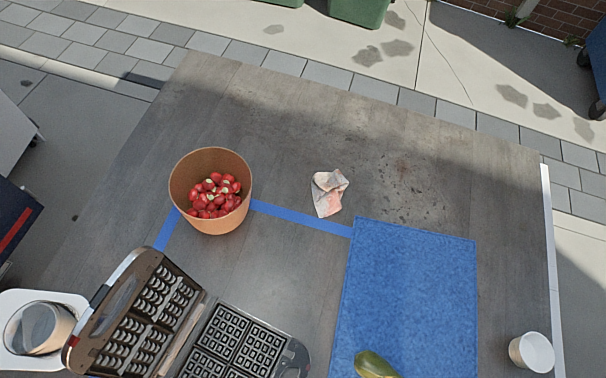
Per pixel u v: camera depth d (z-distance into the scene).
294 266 0.884
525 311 0.888
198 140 1.035
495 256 0.958
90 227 0.866
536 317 0.883
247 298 0.832
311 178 1.015
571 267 1.973
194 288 0.755
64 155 1.954
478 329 0.852
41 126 2.032
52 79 2.221
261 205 0.956
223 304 0.787
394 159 1.082
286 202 0.969
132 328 0.599
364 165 1.058
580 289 1.910
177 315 0.715
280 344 0.766
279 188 0.988
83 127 2.063
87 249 0.838
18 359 0.577
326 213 0.960
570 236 2.079
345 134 1.107
